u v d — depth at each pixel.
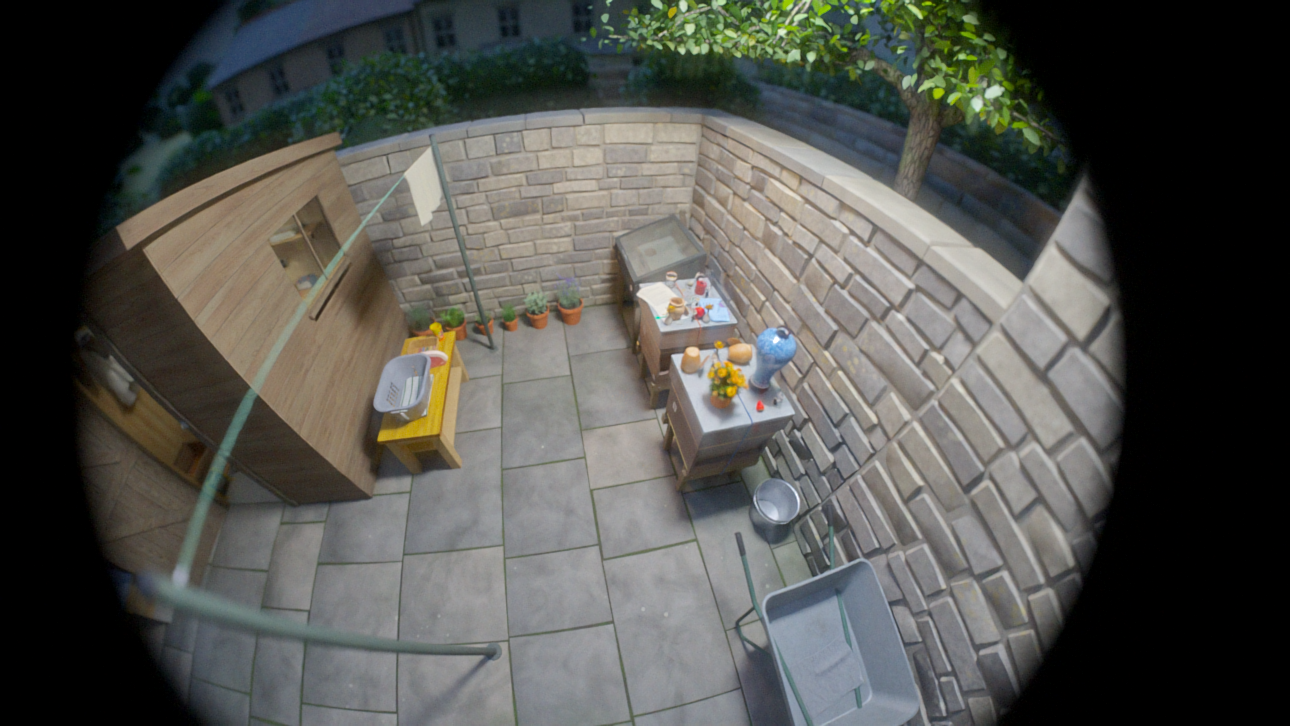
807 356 1.774
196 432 1.374
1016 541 0.662
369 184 2.298
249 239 1.286
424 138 2.150
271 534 1.971
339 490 2.063
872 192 1.242
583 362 3.061
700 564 1.930
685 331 2.049
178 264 0.877
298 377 1.638
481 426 2.631
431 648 0.982
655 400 2.632
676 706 1.428
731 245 2.390
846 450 1.538
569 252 3.118
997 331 0.746
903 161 1.691
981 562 0.783
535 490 2.282
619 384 2.885
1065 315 0.511
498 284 3.214
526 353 3.155
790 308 1.872
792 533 2.010
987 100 0.645
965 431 0.886
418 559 1.954
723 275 2.622
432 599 1.797
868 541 1.360
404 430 2.018
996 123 0.728
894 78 1.388
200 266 0.994
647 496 2.237
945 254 0.892
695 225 2.941
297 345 1.653
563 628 1.716
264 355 1.388
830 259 1.479
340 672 1.452
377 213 2.483
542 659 1.604
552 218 2.835
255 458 1.663
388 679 1.469
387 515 2.140
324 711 1.283
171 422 2.110
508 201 2.667
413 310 3.043
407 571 1.899
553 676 1.545
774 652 1.185
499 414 2.705
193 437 2.351
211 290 1.062
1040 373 0.615
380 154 2.147
